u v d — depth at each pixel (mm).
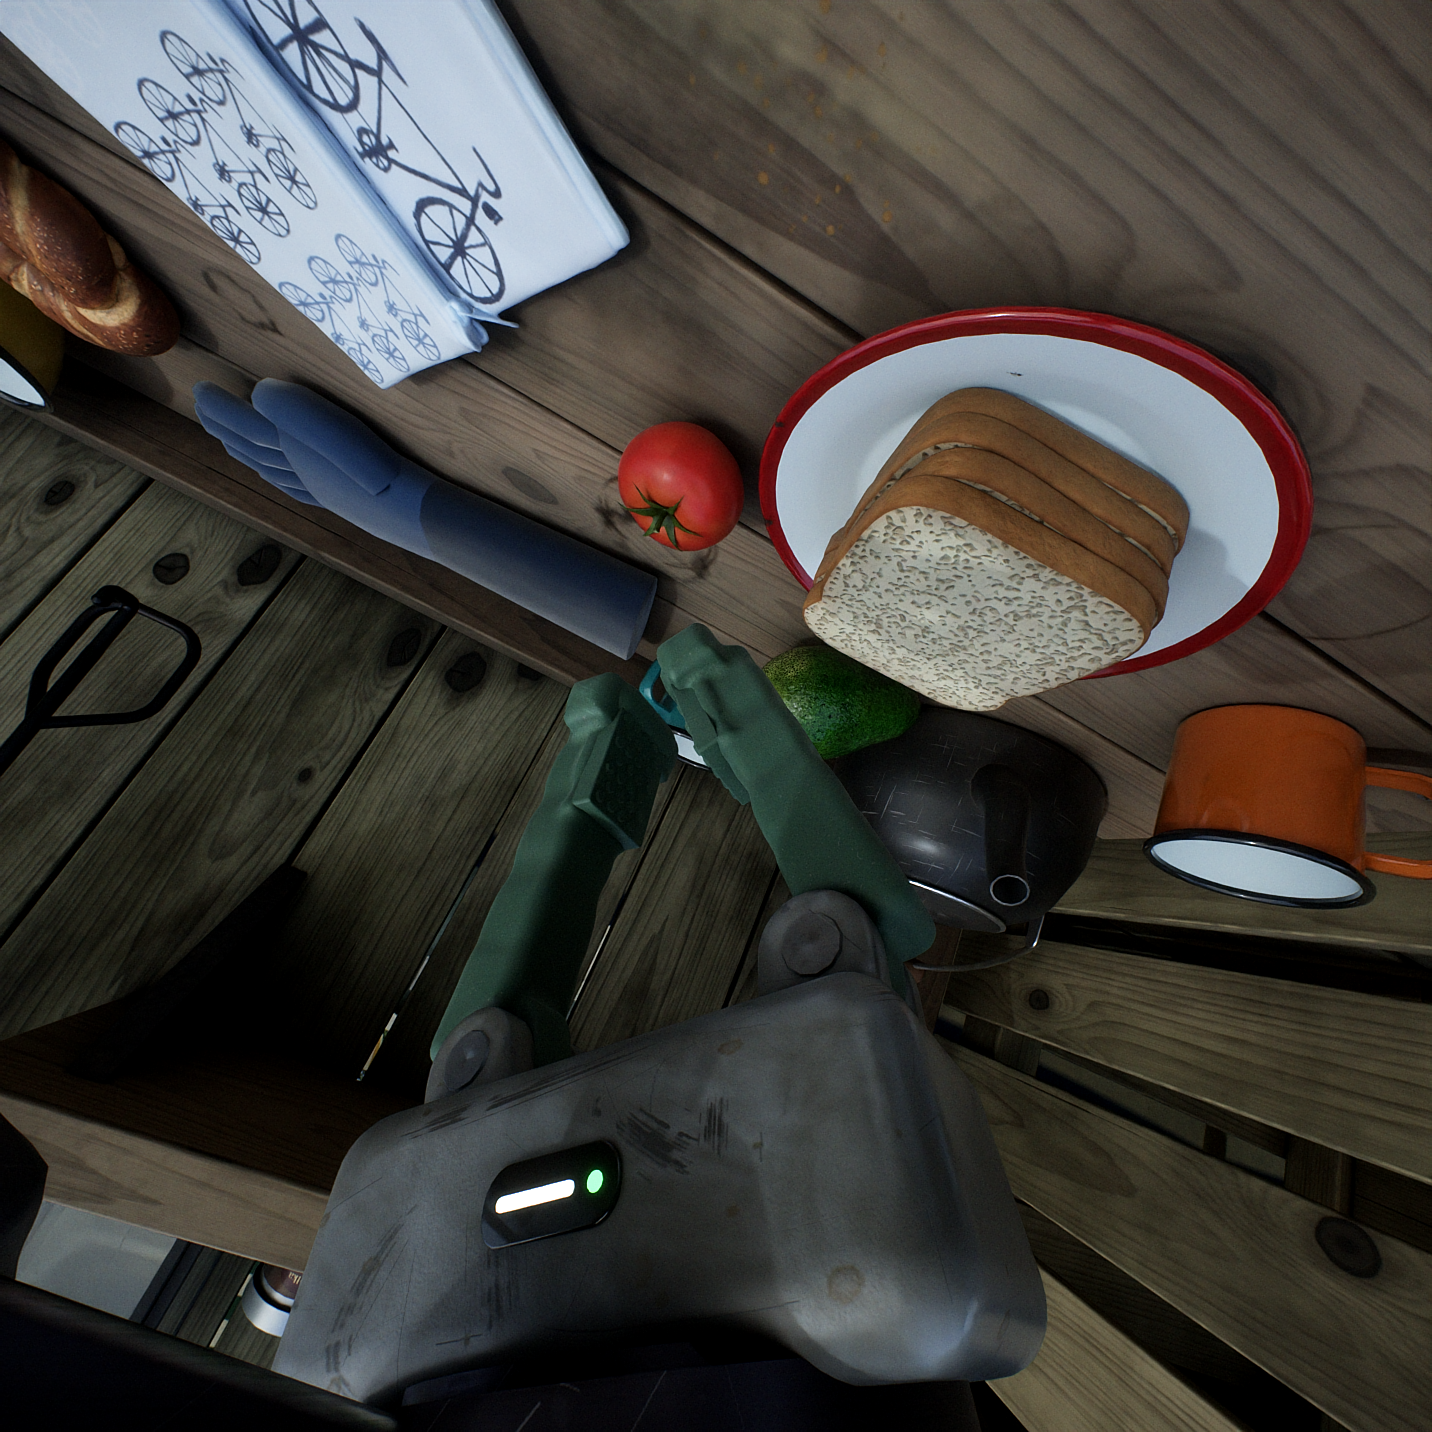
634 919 554
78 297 326
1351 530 206
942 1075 72
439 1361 64
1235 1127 745
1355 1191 702
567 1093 77
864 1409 52
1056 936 656
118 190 293
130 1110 324
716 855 589
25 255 309
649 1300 58
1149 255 162
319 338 334
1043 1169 489
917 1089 63
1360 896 273
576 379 286
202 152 233
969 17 137
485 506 405
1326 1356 313
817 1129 61
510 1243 68
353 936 485
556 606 449
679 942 561
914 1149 58
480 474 395
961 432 196
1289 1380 321
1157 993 474
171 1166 311
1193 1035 438
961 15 137
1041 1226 641
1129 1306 653
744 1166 62
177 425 495
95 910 440
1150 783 411
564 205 199
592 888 141
